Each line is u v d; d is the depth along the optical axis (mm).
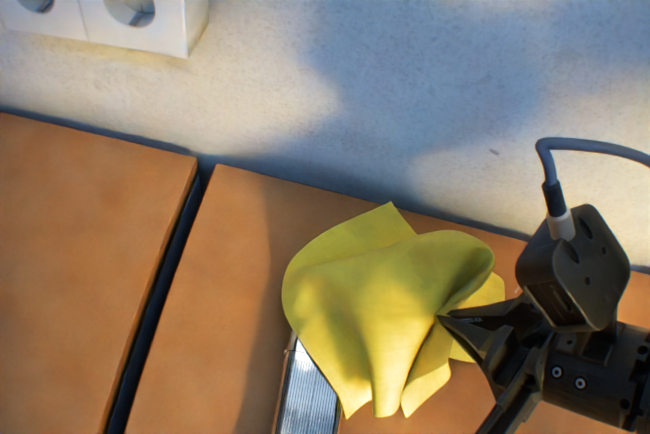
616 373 200
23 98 454
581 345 209
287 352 365
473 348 281
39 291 371
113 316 374
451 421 375
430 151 416
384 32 317
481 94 347
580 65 300
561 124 352
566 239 186
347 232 449
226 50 358
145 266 401
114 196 429
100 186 432
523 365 244
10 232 392
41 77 419
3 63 408
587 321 182
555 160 389
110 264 396
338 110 395
